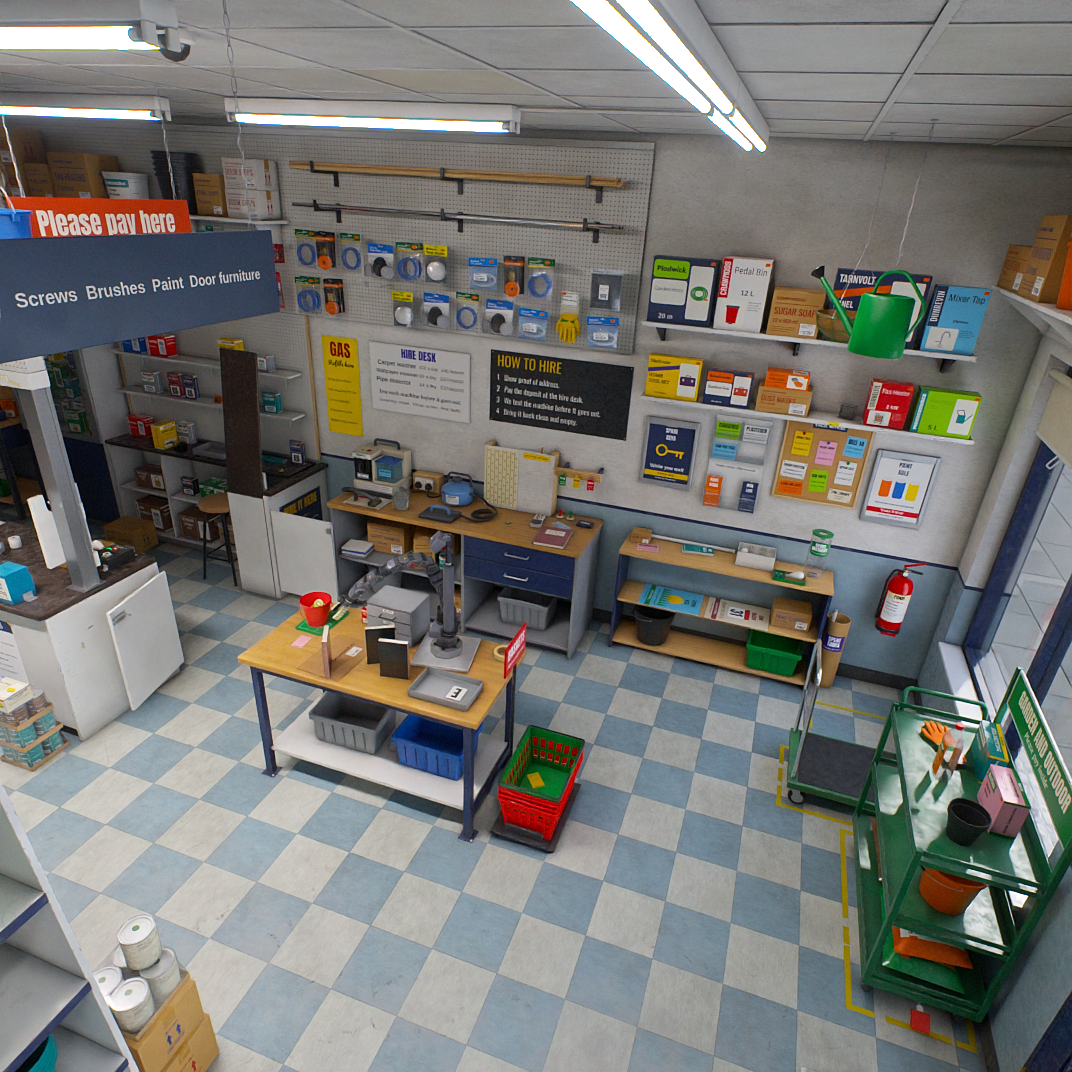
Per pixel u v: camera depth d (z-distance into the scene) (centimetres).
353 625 385.8
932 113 261.4
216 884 327.4
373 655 353.5
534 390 487.7
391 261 468.0
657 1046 275.0
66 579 397.1
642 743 428.1
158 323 153.1
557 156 420.6
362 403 537.7
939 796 284.4
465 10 152.9
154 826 354.4
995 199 363.4
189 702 438.9
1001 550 404.2
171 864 335.5
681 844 362.2
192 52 227.4
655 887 338.7
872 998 296.4
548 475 497.6
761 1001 292.8
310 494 561.3
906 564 445.6
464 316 480.5
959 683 403.2
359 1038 271.7
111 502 624.3
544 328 449.1
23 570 372.0
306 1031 272.9
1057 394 354.7
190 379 565.6
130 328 146.8
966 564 428.7
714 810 383.8
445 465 536.3
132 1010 223.4
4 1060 179.3
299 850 346.4
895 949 284.1
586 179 396.6
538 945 309.3
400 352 508.2
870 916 311.8
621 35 119.4
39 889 183.8
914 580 456.8
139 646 412.9
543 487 502.7
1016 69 178.8
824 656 478.9
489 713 445.0
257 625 518.4
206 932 306.4
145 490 605.5
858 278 375.7
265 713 372.5
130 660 406.3
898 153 368.6
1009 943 265.4
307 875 334.2
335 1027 274.8
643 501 495.7
